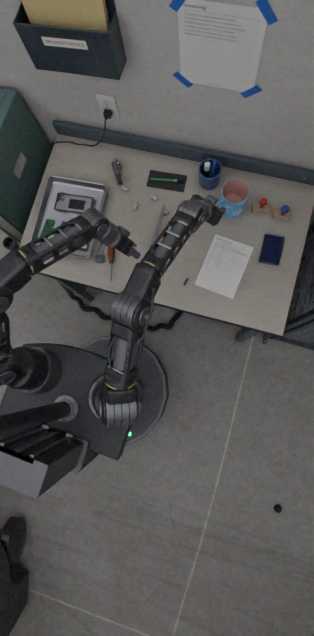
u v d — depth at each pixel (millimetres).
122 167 1496
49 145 1670
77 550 2120
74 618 2056
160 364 2082
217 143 1362
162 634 1994
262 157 1367
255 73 995
